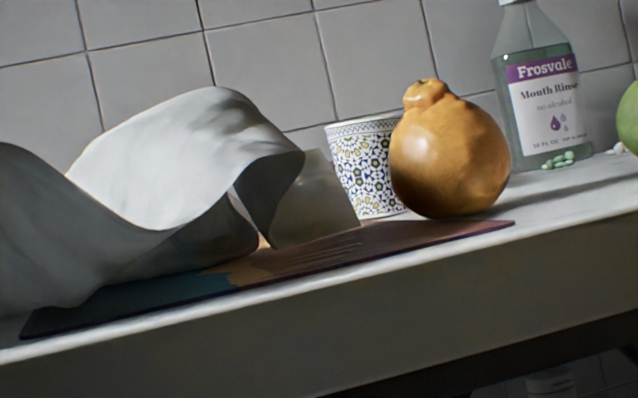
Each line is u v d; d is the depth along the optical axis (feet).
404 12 3.319
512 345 1.592
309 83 3.231
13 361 1.221
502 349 1.588
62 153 3.028
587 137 3.159
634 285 1.438
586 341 1.626
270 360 1.301
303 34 3.232
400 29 3.314
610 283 1.428
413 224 1.885
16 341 1.367
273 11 3.209
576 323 1.415
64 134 3.031
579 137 3.144
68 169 3.031
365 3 3.295
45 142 3.016
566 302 1.410
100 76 3.064
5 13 2.999
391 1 3.309
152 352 1.263
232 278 1.563
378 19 3.296
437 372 1.559
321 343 1.319
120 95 3.078
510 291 1.389
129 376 1.255
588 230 1.422
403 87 3.309
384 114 3.291
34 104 3.011
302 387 1.310
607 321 1.636
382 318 1.341
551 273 1.405
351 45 3.269
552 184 2.287
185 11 3.137
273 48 3.205
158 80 3.109
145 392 1.259
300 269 1.475
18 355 1.226
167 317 1.282
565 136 3.130
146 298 1.530
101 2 3.072
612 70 3.508
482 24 3.389
